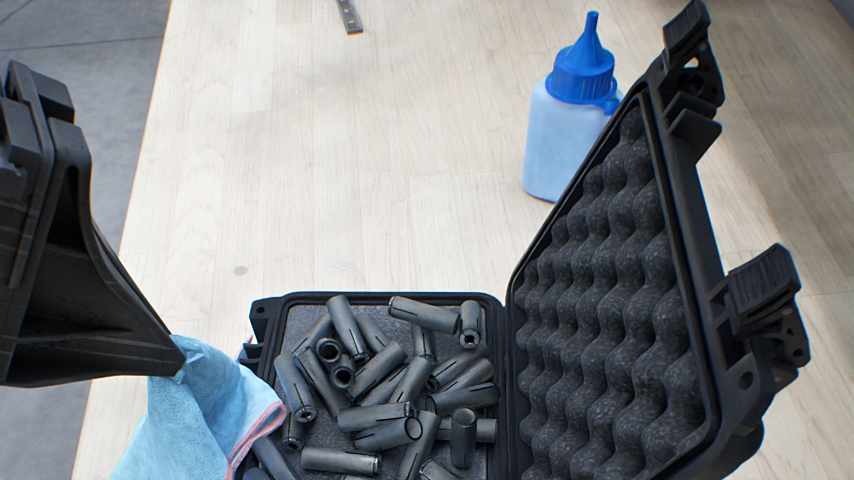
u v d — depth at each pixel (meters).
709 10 0.719
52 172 0.206
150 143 0.640
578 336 0.314
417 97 0.660
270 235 0.565
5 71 2.399
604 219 0.317
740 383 0.201
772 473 0.428
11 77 0.222
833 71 0.652
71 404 1.610
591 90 0.485
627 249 0.283
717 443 0.204
